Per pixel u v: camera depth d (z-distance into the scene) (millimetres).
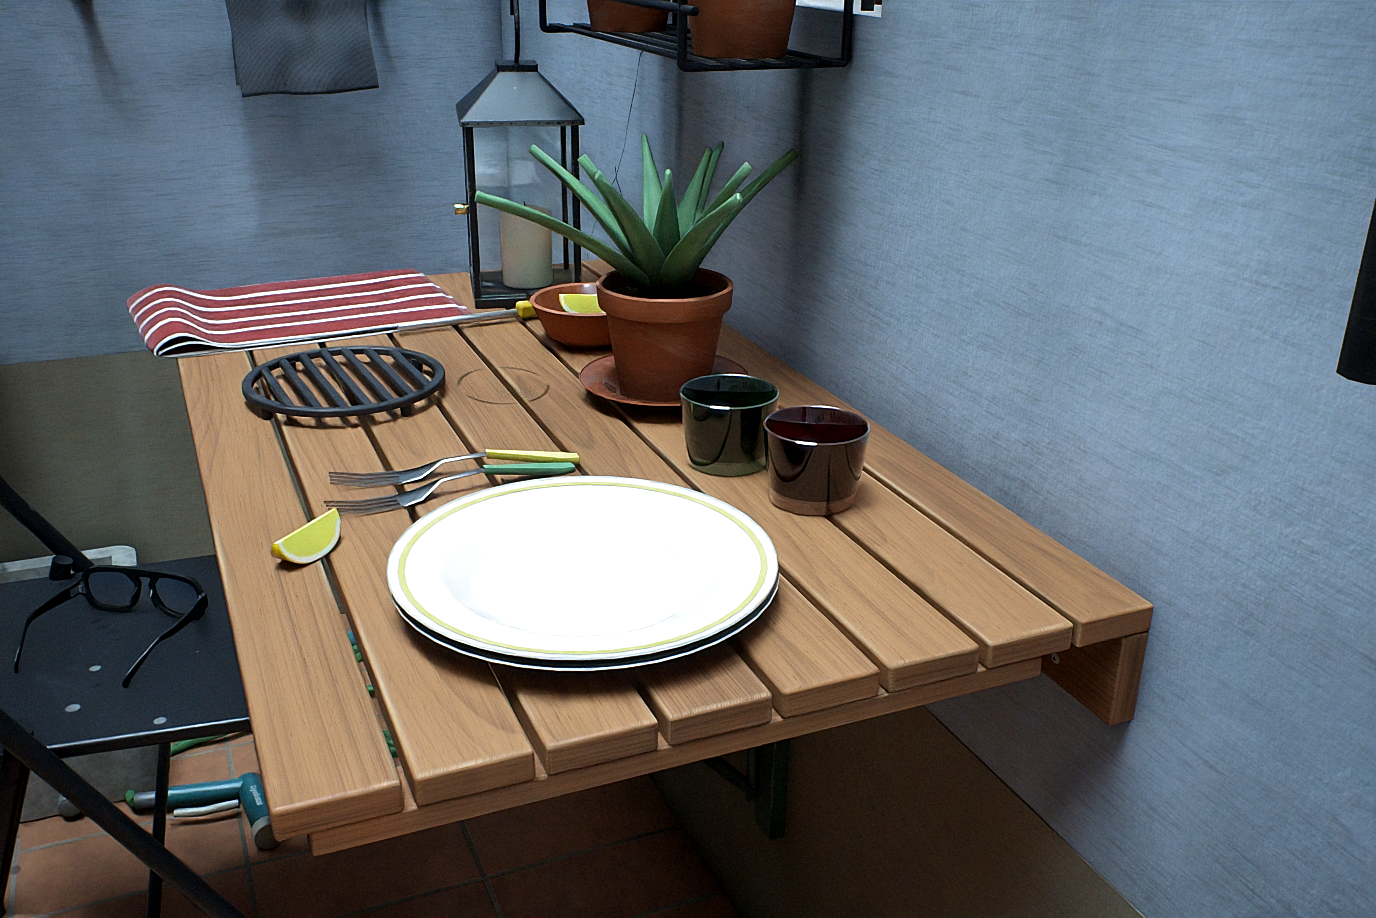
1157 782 861
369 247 2068
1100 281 842
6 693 1237
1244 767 786
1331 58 659
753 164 1282
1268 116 700
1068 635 817
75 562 1466
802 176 1192
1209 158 742
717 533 872
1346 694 708
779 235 1252
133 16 1816
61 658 1296
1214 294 754
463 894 1641
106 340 1962
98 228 1899
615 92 1605
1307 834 747
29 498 2002
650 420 1130
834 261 1160
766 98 1236
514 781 687
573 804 1810
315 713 712
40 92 1805
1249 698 774
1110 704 862
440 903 1626
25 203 1849
